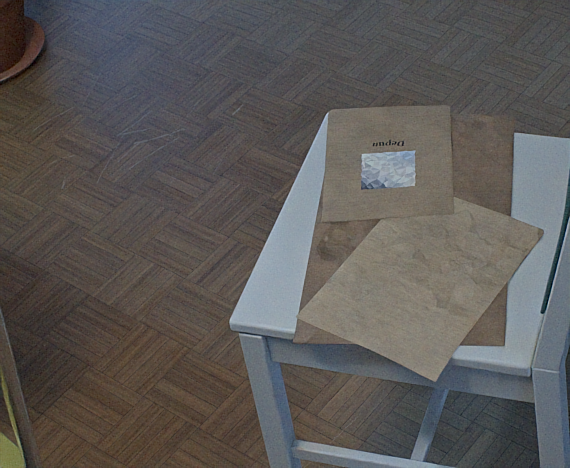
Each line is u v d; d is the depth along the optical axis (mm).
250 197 2663
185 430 2283
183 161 2764
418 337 1753
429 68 2872
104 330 2466
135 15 3147
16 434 1587
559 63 2830
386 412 2256
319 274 1854
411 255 1856
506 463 2153
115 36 3099
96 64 3034
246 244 2574
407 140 2021
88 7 3197
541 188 1918
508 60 2857
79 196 2731
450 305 1784
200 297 2493
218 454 2239
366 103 2817
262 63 2957
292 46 2986
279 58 2961
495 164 1962
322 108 2824
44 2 3237
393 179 1966
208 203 2667
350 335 1770
